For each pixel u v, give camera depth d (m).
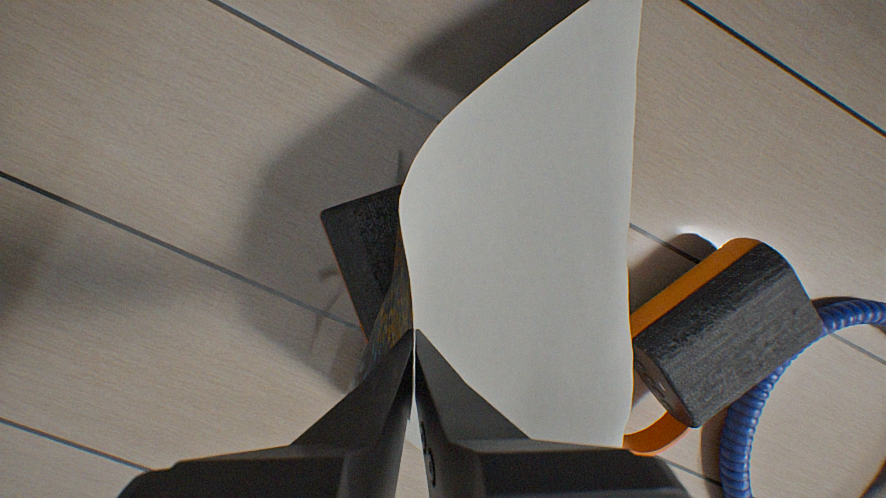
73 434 0.198
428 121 0.197
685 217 0.219
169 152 0.186
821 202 0.227
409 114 0.195
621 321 0.173
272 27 0.183
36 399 0.194
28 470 0.198
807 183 0.224
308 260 0.199
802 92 0.217
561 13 0.197
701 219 0.220
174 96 0.183
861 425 0.251
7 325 0.188
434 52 0.193
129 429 0.201
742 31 0.208
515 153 0.159
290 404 0.208
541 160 0.162
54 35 0.174
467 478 0.053
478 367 0.173
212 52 0.182
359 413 0.074
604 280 0.170
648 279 0.221
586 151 0.165
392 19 0.189
